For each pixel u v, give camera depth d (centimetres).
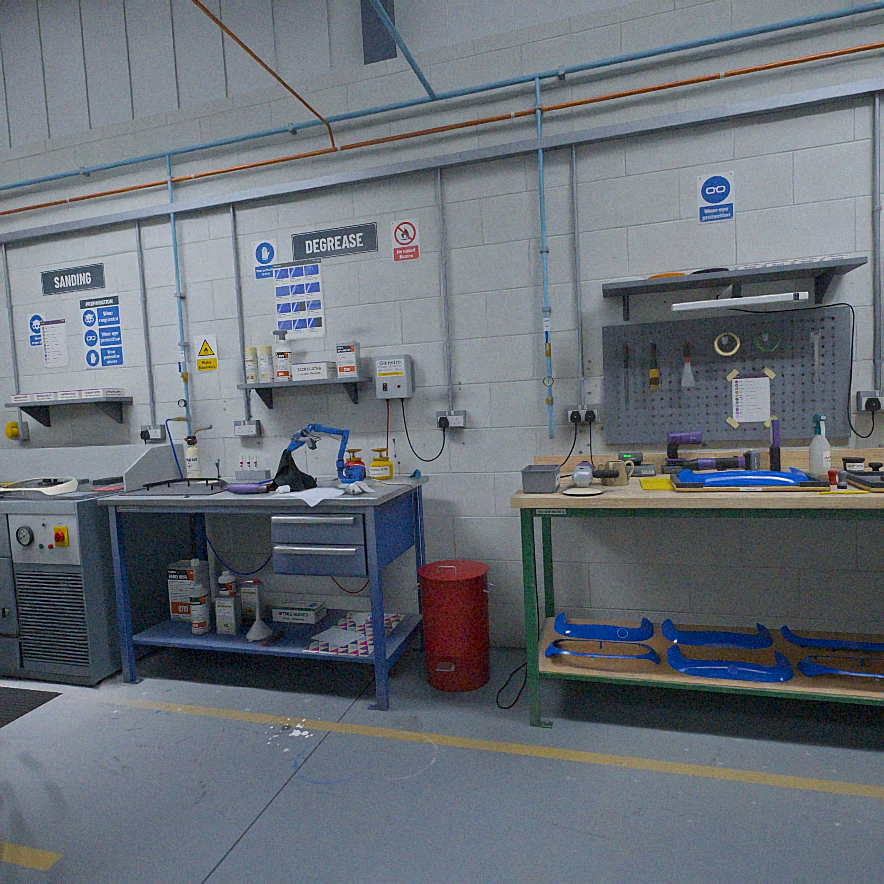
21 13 373.6
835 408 250.0
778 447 248.2
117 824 185.0
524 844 167.8
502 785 193.9
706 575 271.5
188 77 342.8
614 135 263.9
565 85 272.9
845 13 236.4
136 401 356.1
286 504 247.1
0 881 164.4
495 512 297.7
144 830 181.7
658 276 250.8
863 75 240.0
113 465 354.2
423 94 292.1
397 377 298.2
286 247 319.8
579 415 275.9
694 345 263.7
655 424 271.0
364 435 315.1
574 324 279.8
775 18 247.2
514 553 296.5
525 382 288.5
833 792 182.3
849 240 245.7
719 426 263.3
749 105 248.0
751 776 191.8
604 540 283.4
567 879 154.9
